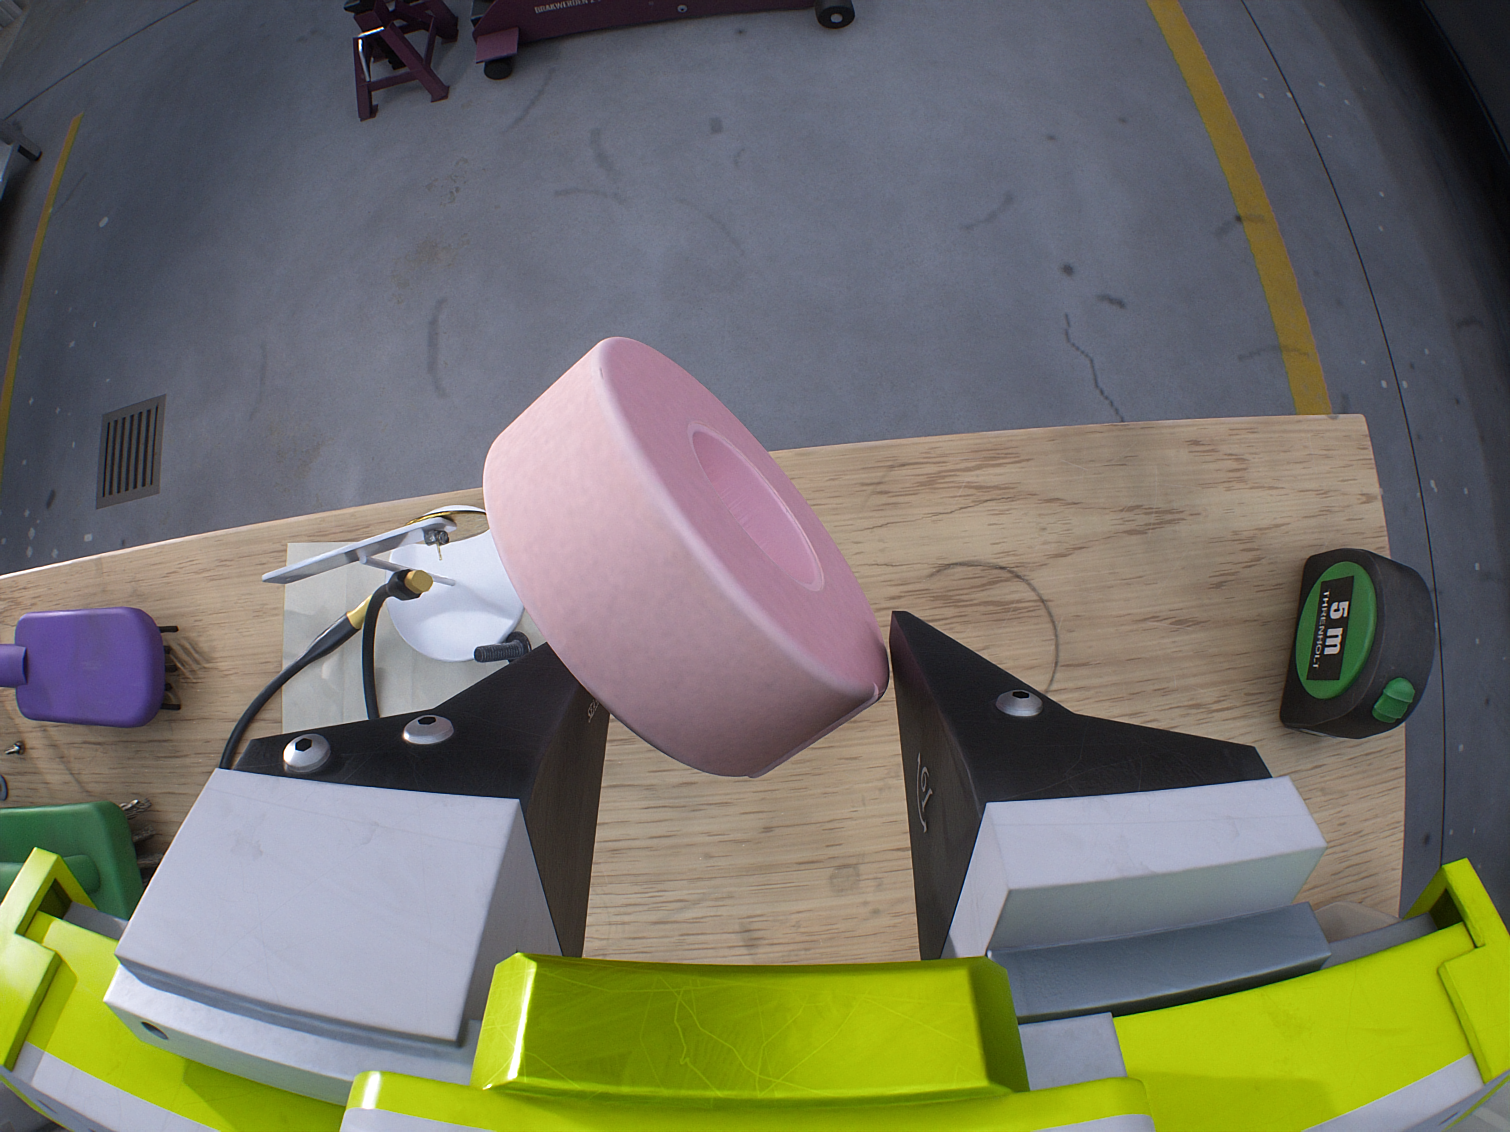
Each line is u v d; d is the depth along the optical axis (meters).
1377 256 1.211
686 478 0.108
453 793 0.082
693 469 0.113
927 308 1.239
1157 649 0.296
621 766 0.302
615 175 1.289
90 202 1.382
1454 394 1.176
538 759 0.087
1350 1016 0.060
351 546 0.221
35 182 1.417
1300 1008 0.062
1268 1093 0.055
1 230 1.411
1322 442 0.299
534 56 1.330
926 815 0.105
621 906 0.297
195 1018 0.054
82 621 0.283
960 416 1.219
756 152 1.281
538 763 0.087
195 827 0.071
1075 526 0.302
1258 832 0.071
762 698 0.107
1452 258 1.202
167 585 0.320
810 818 0.297
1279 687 0.291
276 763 0.084
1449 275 1.199
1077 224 1.242
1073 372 1.217
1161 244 1.232
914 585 0.303
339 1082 0.052
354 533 0.316
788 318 1.247
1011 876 0.070
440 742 0.090
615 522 0.100
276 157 1.344
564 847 0.097
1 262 1.396
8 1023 0.052
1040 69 1.277
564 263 1.277
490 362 1.266
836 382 1.234
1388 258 1.209
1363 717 0.238
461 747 0.089
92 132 1.414
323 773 0.083
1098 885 0.069
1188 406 1.203
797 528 0.143
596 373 0.109
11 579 0.327
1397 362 1.189
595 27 1.294
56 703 0.281
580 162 1.296
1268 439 0.301
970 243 1.246
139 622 0.282
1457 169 1.221
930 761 0.104
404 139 1.326
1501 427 1.162
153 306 1.328
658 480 0.100
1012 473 0.305
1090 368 1.217
